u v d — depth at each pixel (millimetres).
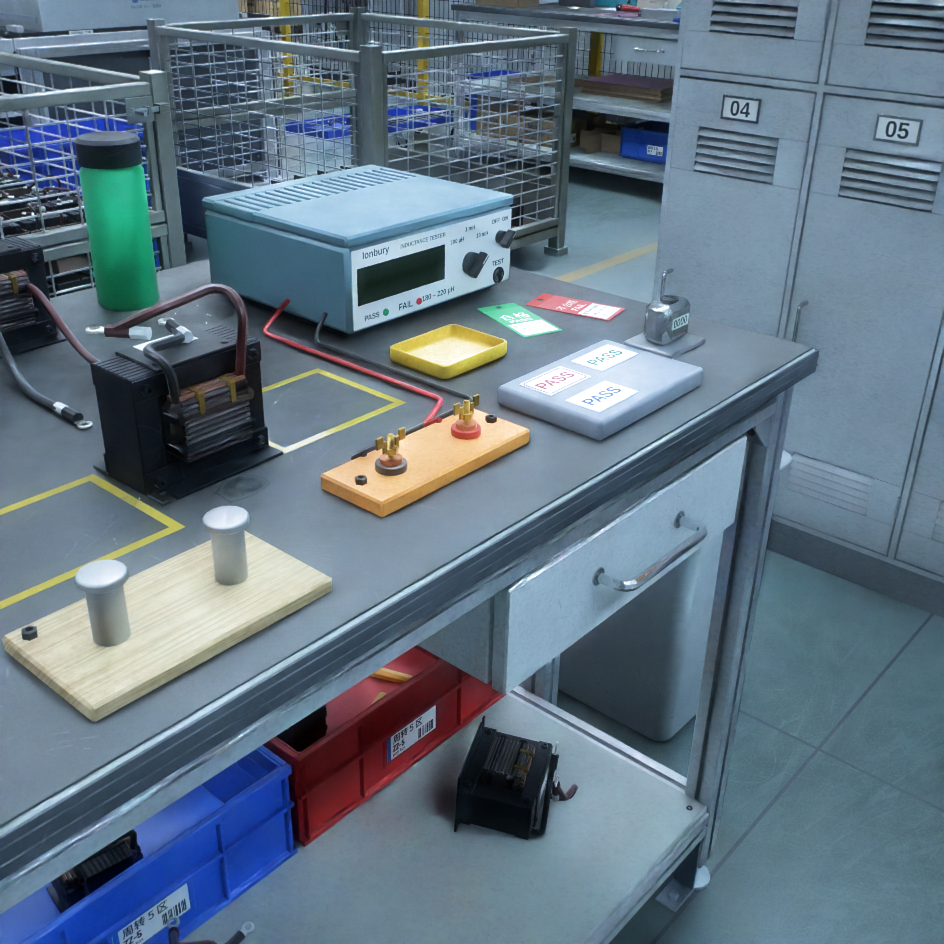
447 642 933
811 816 1624
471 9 5492
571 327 1190
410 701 1424
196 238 4421
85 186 1149
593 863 1331
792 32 1901
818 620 2082
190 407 808
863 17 1812
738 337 1172
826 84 1896
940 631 2058
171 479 835
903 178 1864
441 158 4546
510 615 872
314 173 4682
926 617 2099
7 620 680
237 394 840
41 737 585
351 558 754
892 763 1731
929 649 2006
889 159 1865
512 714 1577
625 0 5479
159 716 602
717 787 1416
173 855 1165
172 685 627
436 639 942
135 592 690
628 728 1793
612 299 1281
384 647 749
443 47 3449
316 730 1422
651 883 1336
